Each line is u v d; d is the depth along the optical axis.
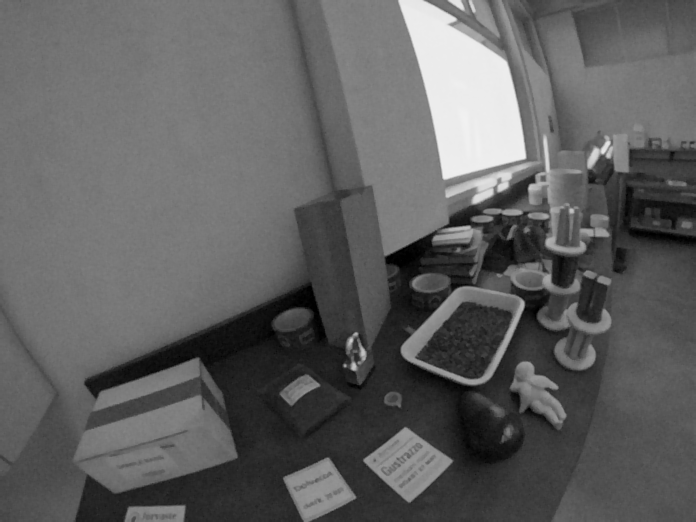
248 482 0.222
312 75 0.514
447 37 1.020
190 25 0.339
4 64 0.137
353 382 0.370
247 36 0.419
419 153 0.604
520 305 0.399
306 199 0.584
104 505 0.142
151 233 0.402
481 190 1.013
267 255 0.552
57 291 0.284
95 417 0.212
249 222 0.517
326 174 0.602
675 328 0.702
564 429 0.181
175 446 0.212
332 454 0.262
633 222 1.819
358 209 0.427
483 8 1.403
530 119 1.652
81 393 0.309
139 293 0.399
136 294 0.395
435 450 0.234
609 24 1.285
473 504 0.151
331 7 0.396
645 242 1.644
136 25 0.272
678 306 0.799
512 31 1.357
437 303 0.514
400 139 0.561
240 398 0.382
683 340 0.611
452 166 1.125
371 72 0.485
